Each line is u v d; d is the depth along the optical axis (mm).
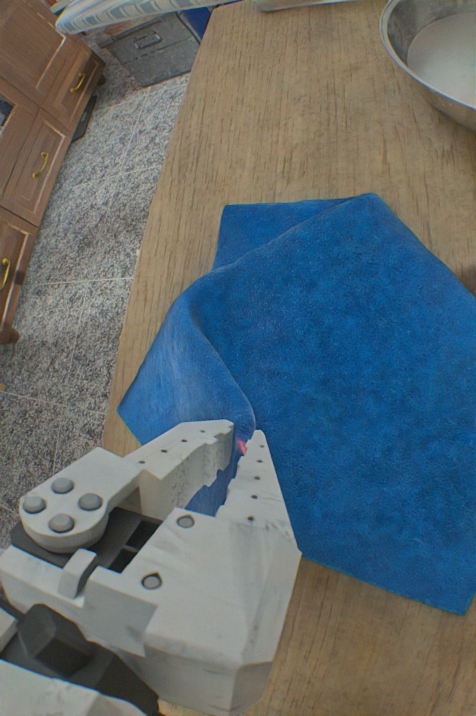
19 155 1478
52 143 1621
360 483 176
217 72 278
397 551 162
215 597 78
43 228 1763
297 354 191
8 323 1543
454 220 184
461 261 179
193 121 273
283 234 202
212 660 65
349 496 177
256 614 75
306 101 237
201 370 186
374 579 163
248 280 210
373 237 178
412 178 198
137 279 257
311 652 166
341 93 228
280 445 188
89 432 1380
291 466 186
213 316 215
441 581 150
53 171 1655
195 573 84
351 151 216
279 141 238
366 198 182
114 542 95
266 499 119
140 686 68
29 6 1299
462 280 178
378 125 212
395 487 169
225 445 157
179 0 390
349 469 179
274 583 84
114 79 1871
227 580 83
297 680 164
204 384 186
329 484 181
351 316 184
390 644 153
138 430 228
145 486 114
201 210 249
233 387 177
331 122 226
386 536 166
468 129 176
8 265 1478
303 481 184
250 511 114
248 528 98
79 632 66
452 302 164
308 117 233
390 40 180
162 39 1422
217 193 247
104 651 66
